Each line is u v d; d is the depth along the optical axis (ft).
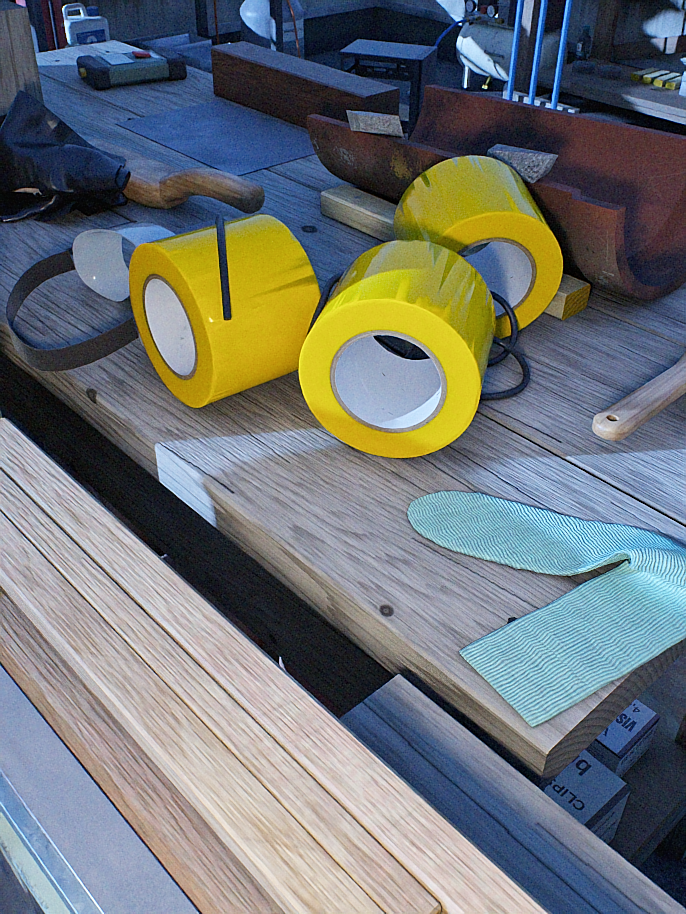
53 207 3.370
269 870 1.123
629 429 2.123
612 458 2.241
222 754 1.254
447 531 1.998
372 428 2.186
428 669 1.741
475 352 2.029
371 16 17.112
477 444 2.278
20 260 3.078
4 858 3.390
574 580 1.899
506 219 2.406
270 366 2.296
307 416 2.364
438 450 2.255
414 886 1.108
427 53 11.309
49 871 1.219
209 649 1.396
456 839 1.154
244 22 13.885
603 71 12.921
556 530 2.008
